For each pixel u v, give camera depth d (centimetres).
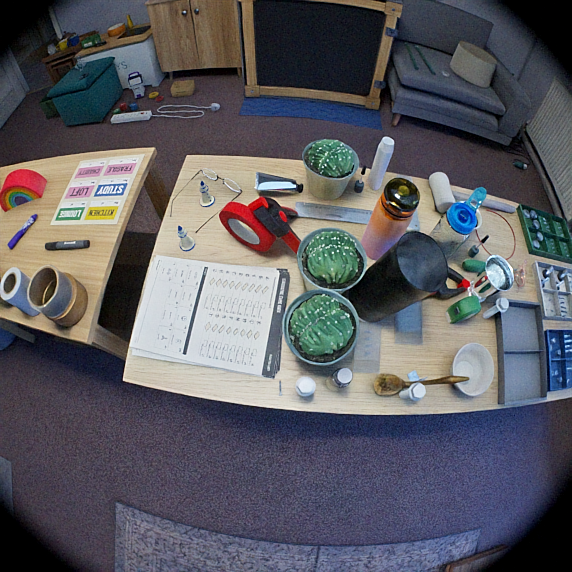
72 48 162.2
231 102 188.4
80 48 167.6
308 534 94.3
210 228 72.8
